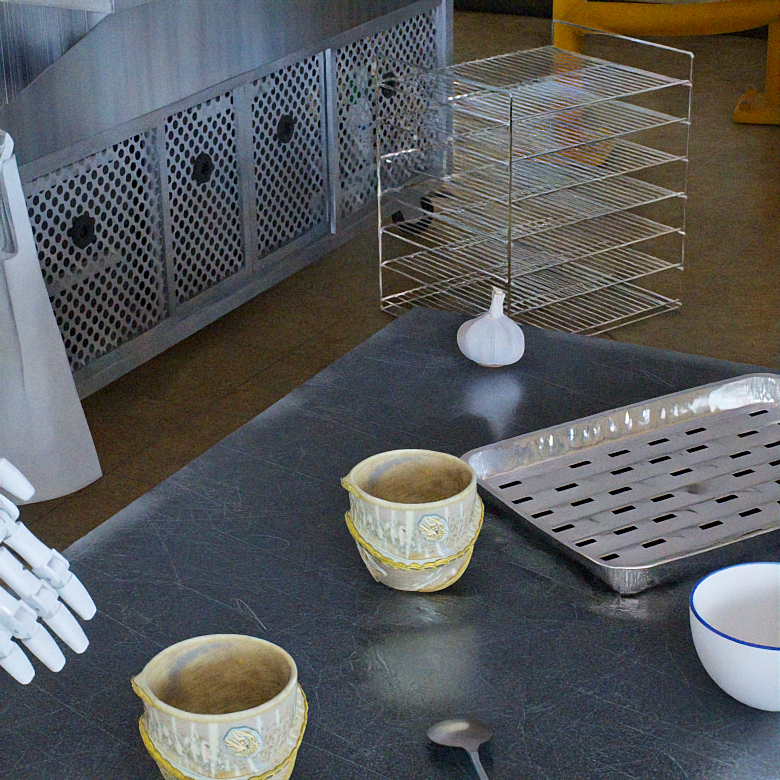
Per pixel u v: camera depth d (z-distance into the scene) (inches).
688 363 66.94
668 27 185.00
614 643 49.51
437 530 50.70
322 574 53.21
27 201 117.07
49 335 108.78
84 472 113.22
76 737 45.89
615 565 51.47
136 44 123.43
